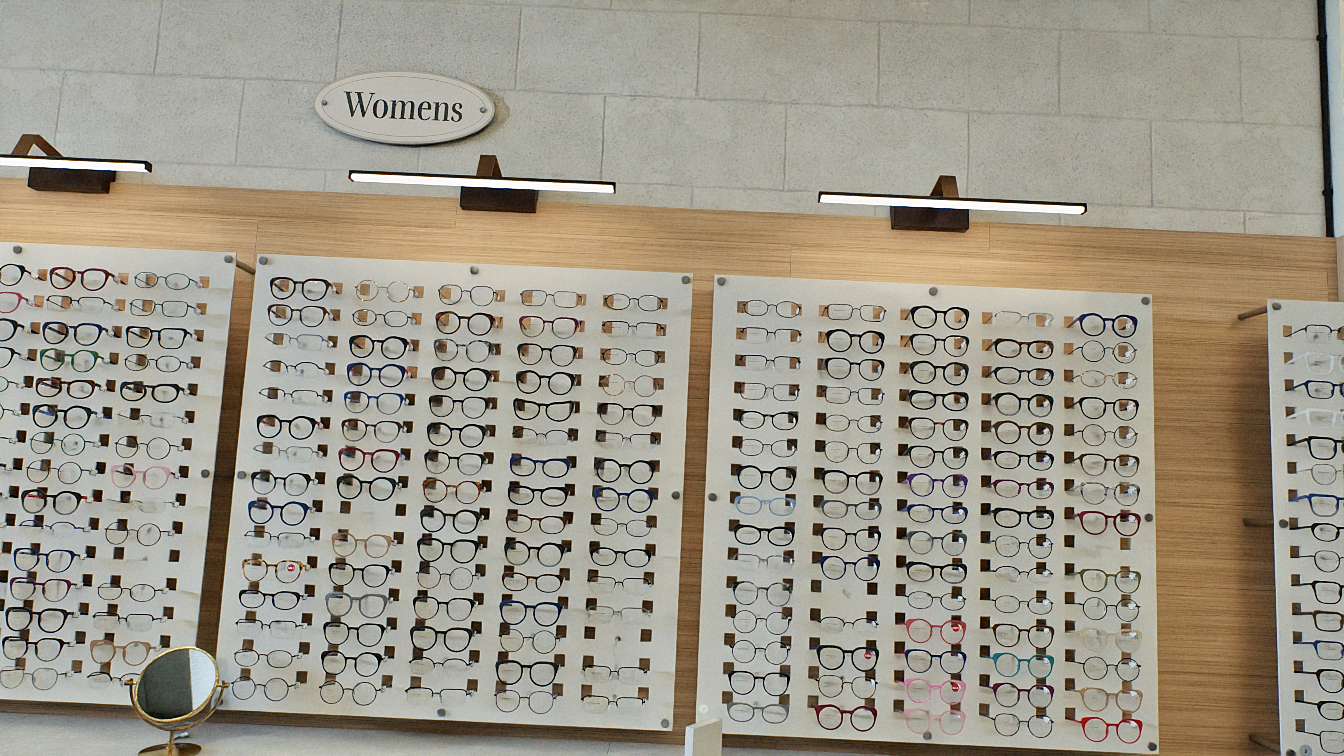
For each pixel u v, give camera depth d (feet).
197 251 6.680
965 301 6.643
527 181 6.494
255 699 6.310
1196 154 7.244
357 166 7.226
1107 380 6.576
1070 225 7.175
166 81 7.307
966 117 7.278
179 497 6.861
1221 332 7.017
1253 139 7.259
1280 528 6.434
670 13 7.378
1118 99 7.297
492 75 7.315
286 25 7.363
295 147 7.243
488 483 6.876
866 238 7.101
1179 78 7.318
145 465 6.497
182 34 7.353
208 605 6.769
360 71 7.318
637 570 6.415
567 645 6.354
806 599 6.393
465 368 6.581
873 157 7.239
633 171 7.223
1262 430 6.929
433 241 7.095
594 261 7.077
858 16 7.377
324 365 6.583
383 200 7.133
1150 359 6.594
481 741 6.499
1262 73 7.324
